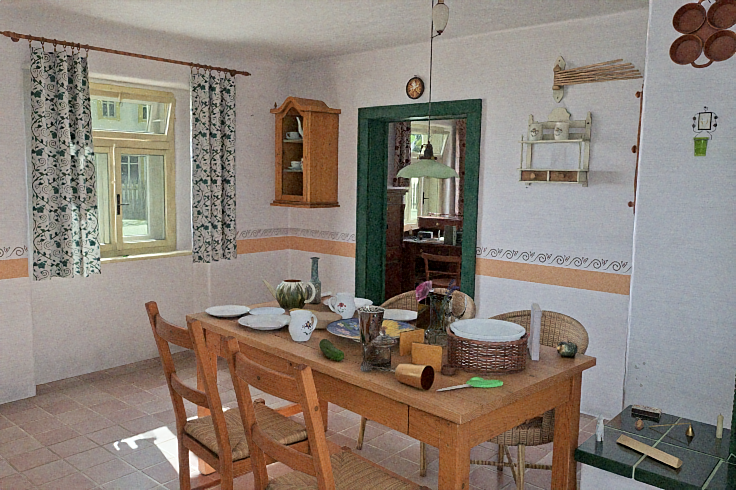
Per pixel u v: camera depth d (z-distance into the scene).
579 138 3.689
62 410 3.704
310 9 3.554
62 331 4.232
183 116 4.789
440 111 4.306
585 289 3.743
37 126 3.695
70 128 3.921
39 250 3.785
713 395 2.564
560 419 2.339
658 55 2.607
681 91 2.560
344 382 2.175
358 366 2.167
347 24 3.894
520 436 2.492
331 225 5.118
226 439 2.149
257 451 1.923
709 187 2.518
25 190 3.788
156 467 3.014
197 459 3.105
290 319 2.744
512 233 4.037
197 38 4.383
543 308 3.932
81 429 3.439
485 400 1.860
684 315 2.615
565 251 3.809
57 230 3.913
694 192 2.555
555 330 2.836
